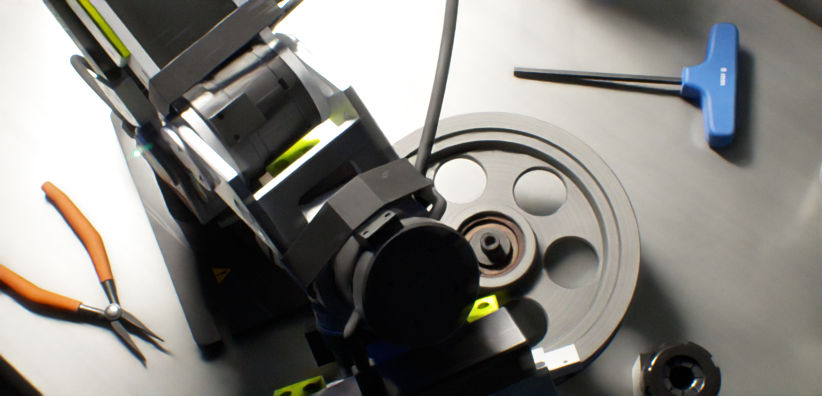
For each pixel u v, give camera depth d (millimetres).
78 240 901
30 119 944
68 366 862
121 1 594
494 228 810
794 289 857
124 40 592
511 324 610
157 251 894
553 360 688
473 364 596
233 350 860
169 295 880
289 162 660
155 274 887
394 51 951
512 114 840
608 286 790
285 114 605
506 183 831
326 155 586
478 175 905
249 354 859
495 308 683
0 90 955
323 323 657
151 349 864
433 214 593
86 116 942
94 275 889
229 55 597
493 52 946
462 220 811
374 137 593
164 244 884
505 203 825
